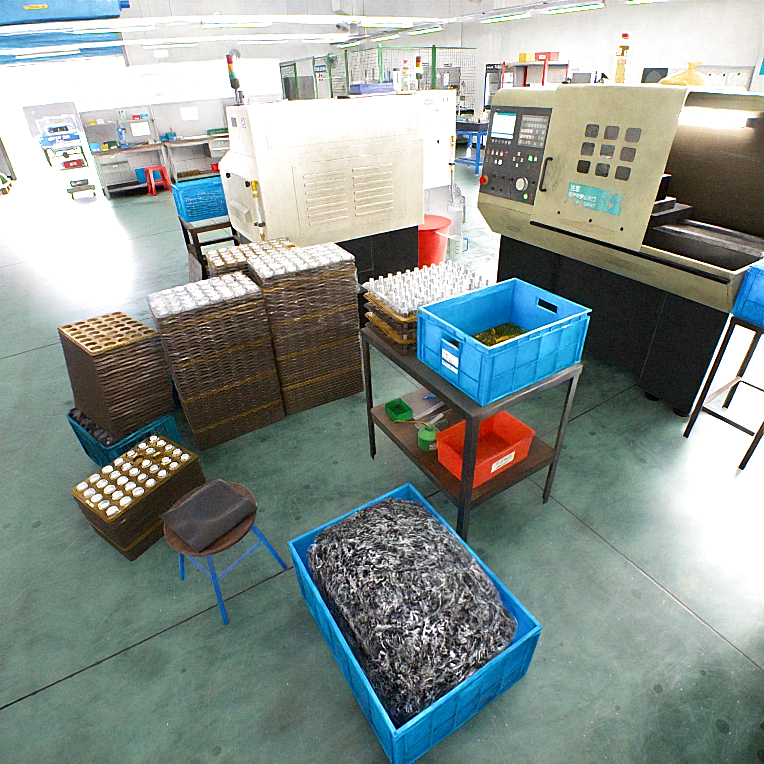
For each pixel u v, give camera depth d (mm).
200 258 3404
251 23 7560
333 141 2559
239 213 2875
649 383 2344
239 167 2690
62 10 9704
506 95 2382
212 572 1405
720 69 6396
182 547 1351
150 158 8250
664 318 2161
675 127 1695
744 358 2143
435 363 1472
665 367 2237
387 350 1620
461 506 1527
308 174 2574
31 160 15291
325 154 2573
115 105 7576
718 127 2192
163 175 7967
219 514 1439
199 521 1412
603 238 2075
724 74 6371
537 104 2225
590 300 2545
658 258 1891
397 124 2710
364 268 3102
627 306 2352
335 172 2644
